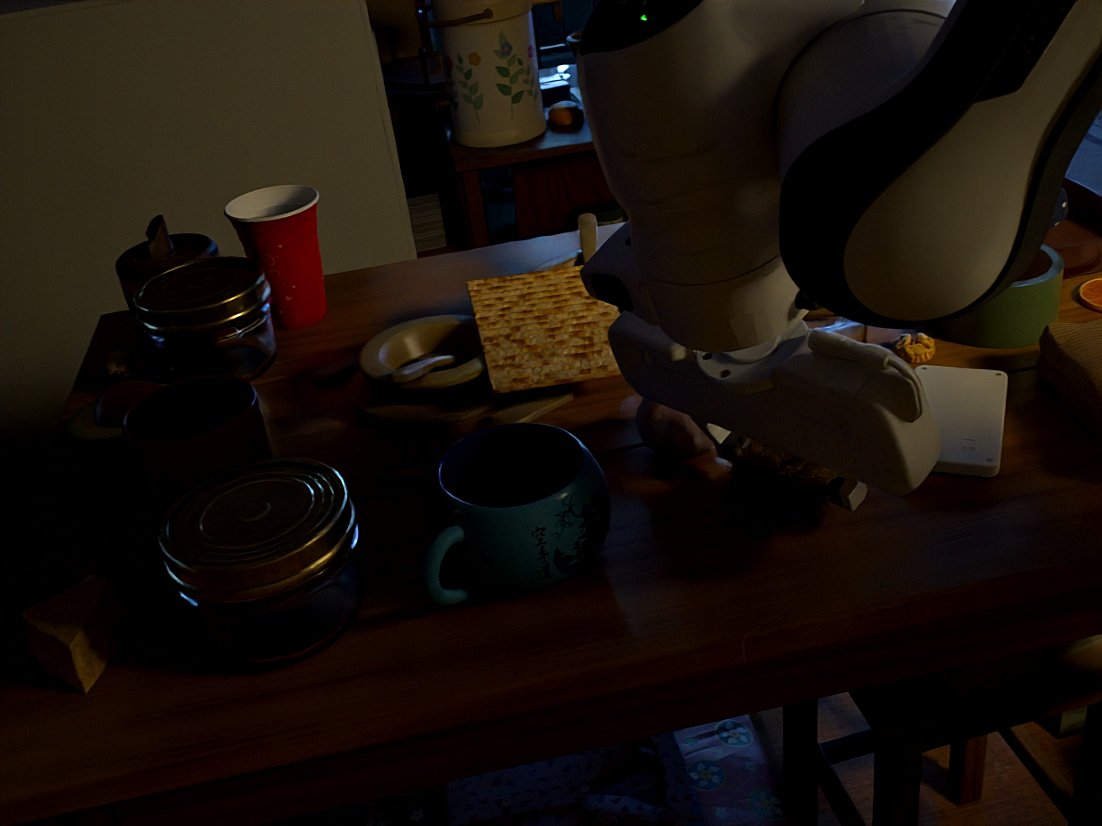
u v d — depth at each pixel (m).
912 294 0.434
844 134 0.425
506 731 0.659
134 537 0.754
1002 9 0.379
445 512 0.641
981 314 0.831
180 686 0.625
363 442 0.826
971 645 0.696
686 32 0.468
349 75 1.713
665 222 0.528
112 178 1.687
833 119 0.440
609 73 0.485
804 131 0.456
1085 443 0.726
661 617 0.630
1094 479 0.693
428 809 1.197
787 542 0.674
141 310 0.879
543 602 0.652
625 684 0.612
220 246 1.778
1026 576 0.629
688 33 0.468
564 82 2.747
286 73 1.687
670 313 0.575
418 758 0.656
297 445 0.832
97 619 0.643
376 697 0.601
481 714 0.603
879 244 0.422
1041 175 0.410
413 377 0.798
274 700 0.608
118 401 0.800
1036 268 0.871
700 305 0.557
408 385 0.818
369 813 1.212
